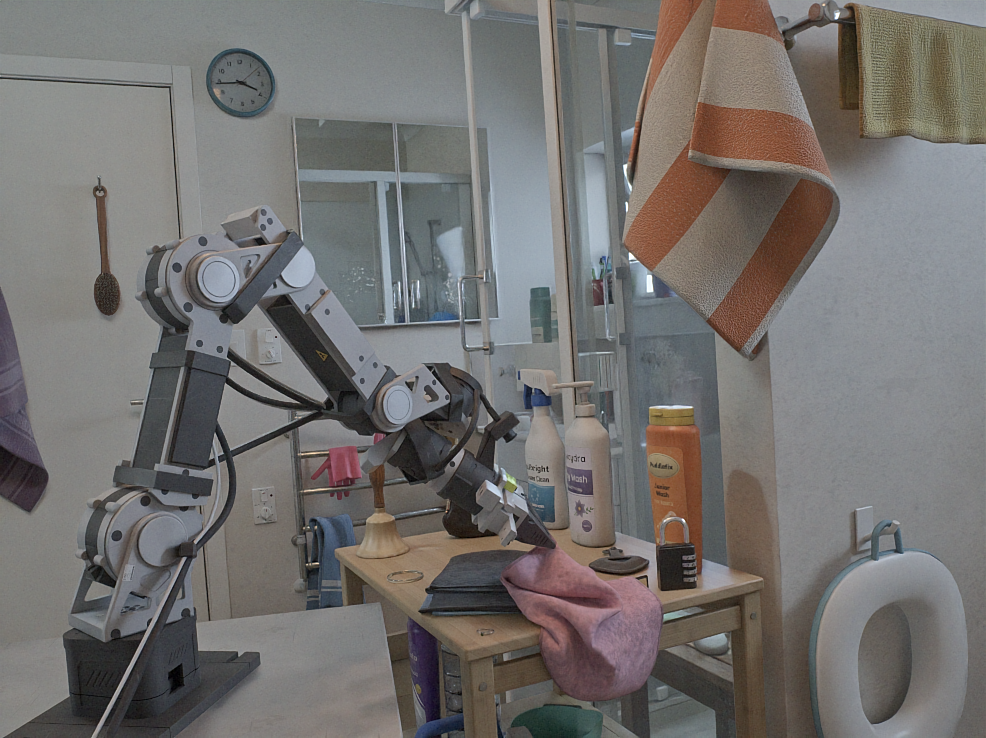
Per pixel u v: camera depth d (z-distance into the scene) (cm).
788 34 102.7
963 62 107.2
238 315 74.2
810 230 101.5
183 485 69.8
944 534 117.8
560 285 158.8
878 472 111.9
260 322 276.5
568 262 157.6
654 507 108.9
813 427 106.7
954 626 110.4
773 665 106.5
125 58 258.6
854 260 110.0
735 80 97.7
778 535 104.3
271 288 84.4
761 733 103.6
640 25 215.8
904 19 101.8
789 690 105.0
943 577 110.0
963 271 119.6
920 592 108.0
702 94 99.0
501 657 292.8
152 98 262.4
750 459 107.8
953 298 118.6
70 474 252.4
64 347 251.7
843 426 109.1
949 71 104.6
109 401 257.1
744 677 103.1
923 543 115.8
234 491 78.5
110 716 66.2
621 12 213.3
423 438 91.9
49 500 249.9
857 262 110.2
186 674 70.5
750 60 96.8
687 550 100.2
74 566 252.8
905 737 106.9
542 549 97.7
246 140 274.6
